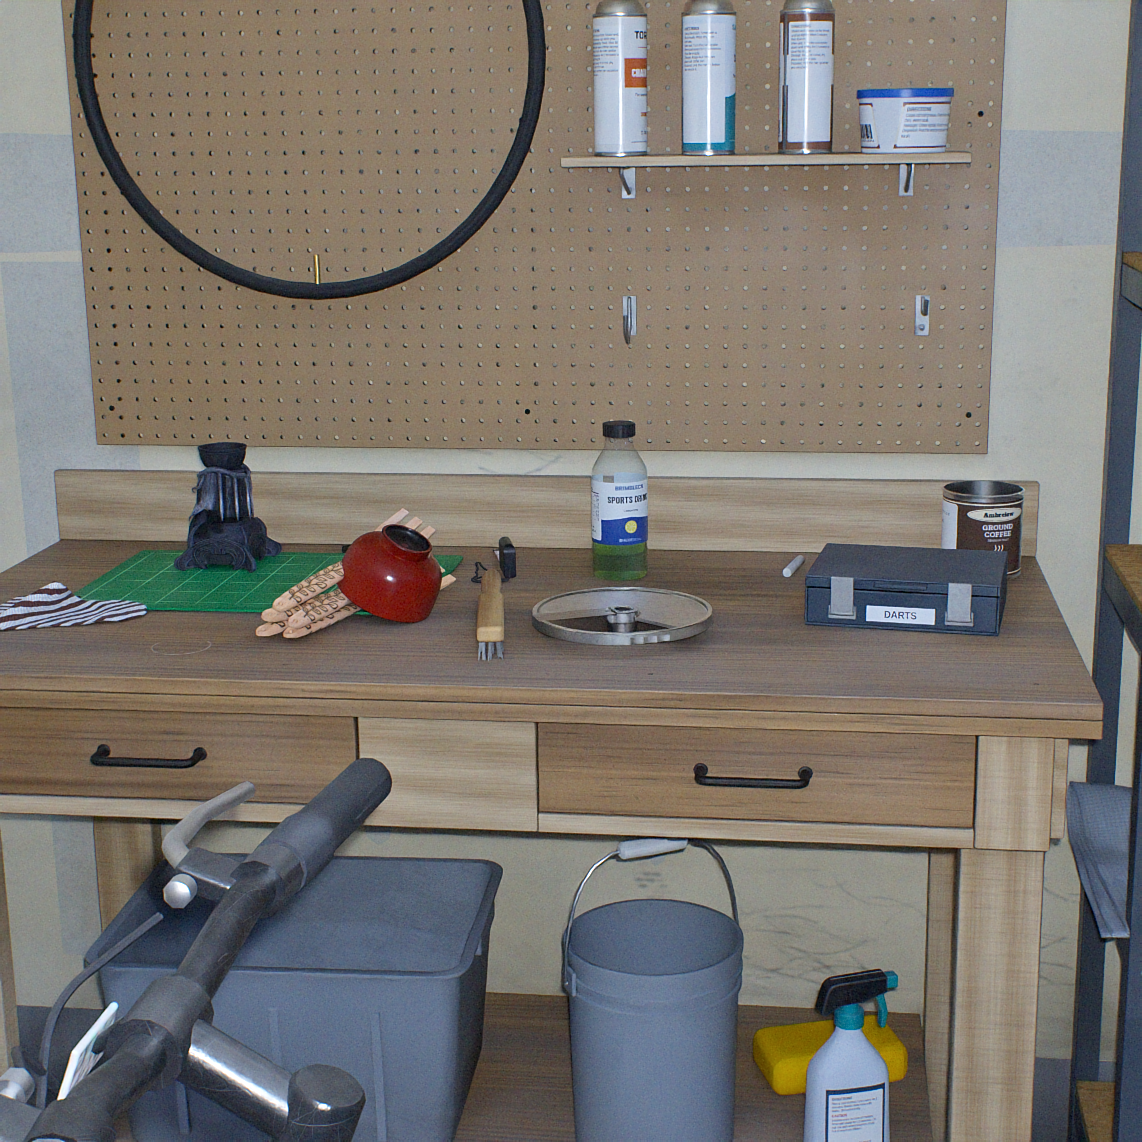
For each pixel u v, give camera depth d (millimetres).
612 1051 2212
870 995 2186
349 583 2141
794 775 1940
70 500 2606
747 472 2490
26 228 2538
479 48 2378
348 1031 2249
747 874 2629
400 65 2396
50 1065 2853
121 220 2493
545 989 2713
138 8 2422
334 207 2451
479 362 2501
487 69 2383
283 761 2012
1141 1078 2181
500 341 2466
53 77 2484
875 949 2631
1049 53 2313
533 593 2294
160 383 2541
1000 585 2067
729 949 2318
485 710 1927
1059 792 1949
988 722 1860
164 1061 841
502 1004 2686
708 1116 2244
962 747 1909
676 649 2045
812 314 2404
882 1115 2210
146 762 1992
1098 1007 2589
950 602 2073
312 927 2573
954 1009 2026
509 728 1971
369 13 2385
